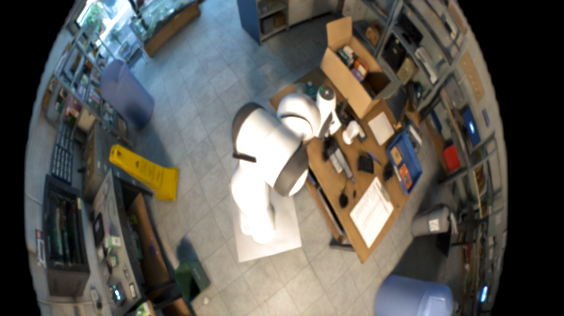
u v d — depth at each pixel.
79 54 0.575
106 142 1.320
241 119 0.401
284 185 0.388
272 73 1.957
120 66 1.273
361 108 0.912
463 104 0.765
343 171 0.976
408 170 0.934
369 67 0.956
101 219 1.036
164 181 1.655
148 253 1.548
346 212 0.941
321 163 0.992
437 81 1.142
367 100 0.849
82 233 0.641
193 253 1.716
